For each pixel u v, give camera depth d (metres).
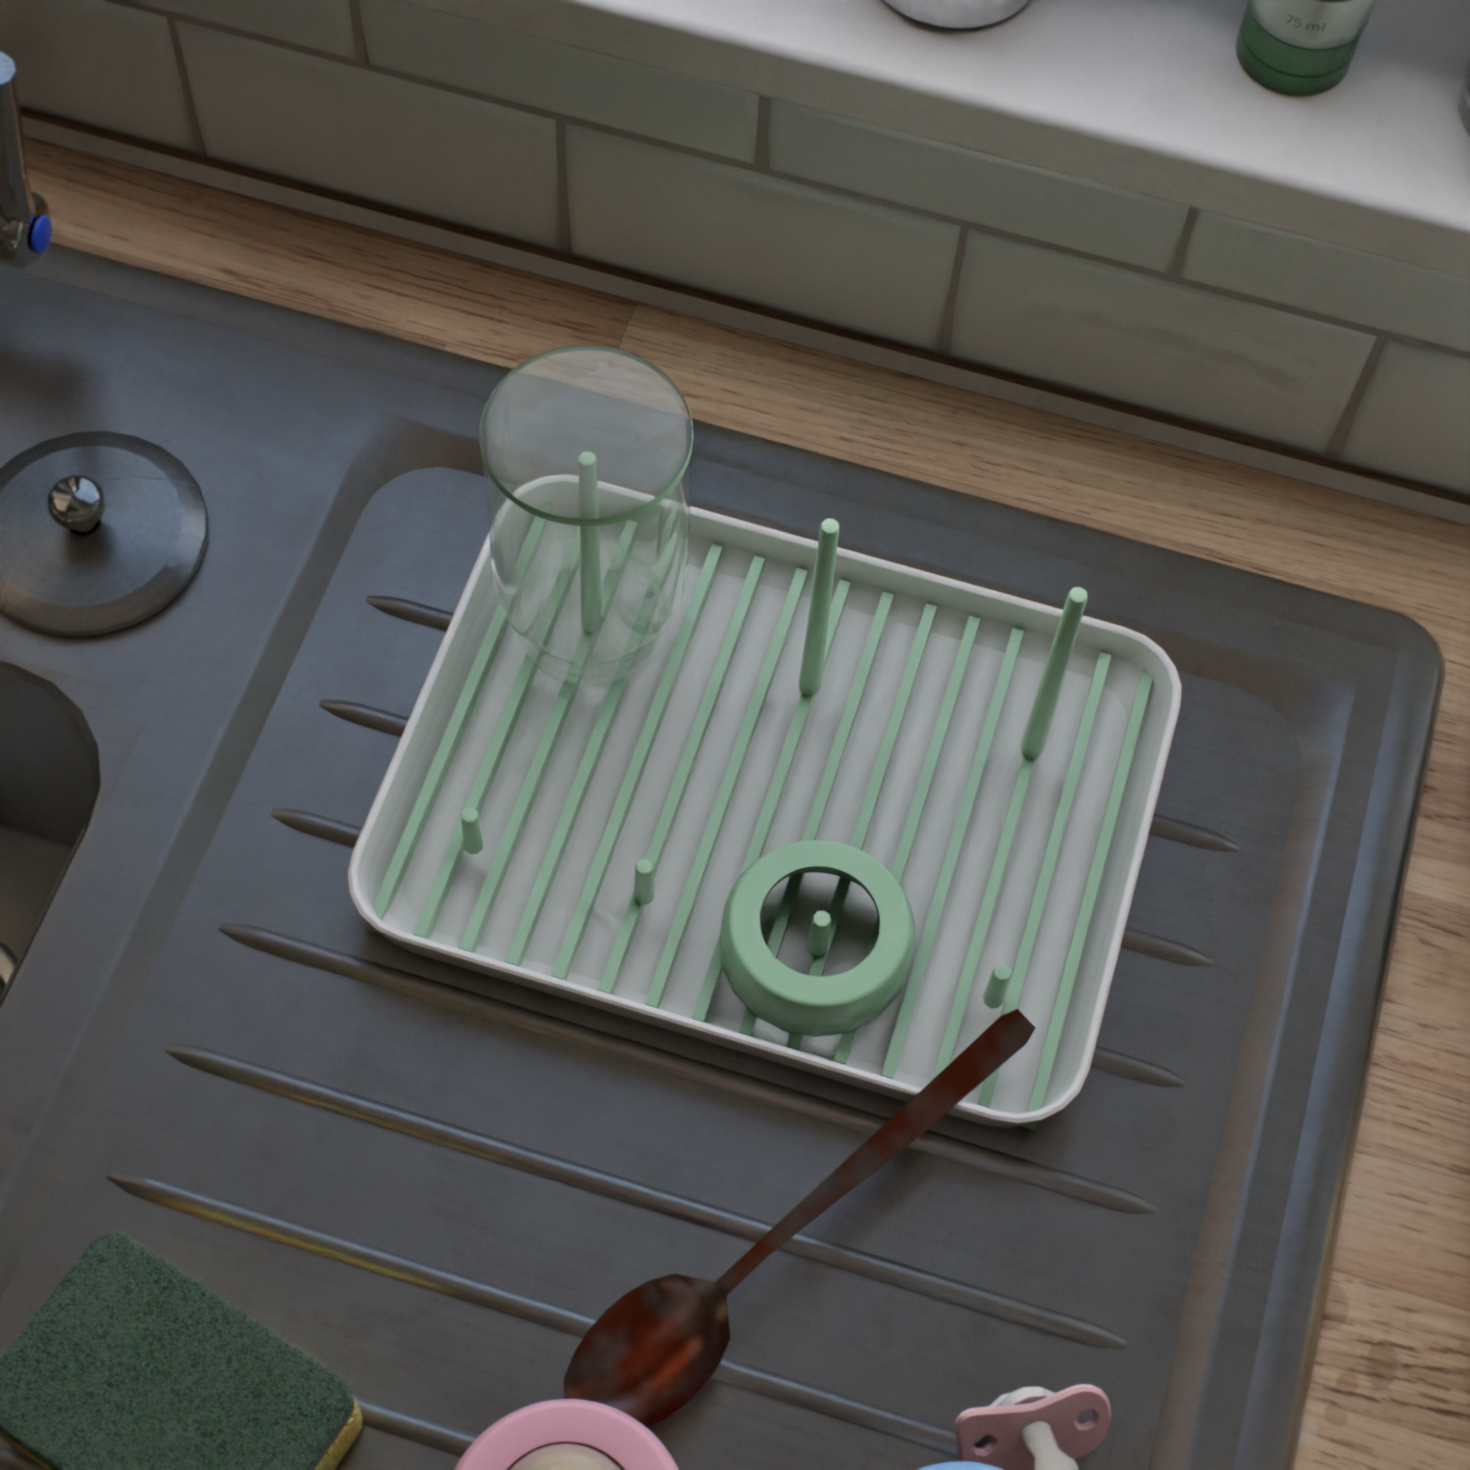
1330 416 0.910
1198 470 0.928
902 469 0.923
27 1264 0.770
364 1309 0.767
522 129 0.907
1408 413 0.894
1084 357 0.922
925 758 0.862
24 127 0.982
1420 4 0.855
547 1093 0.804
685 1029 0.798
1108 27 0.844
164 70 0.939
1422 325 0.854
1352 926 0.837
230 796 0.850
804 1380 0.763
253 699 0.864
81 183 0.972
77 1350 0.724
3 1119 0.785
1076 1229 0.789
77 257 0.950
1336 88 0.834
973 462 0.926
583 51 0.863
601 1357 0.757
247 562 0.889
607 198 0.926
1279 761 0.874
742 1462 0.750
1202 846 0.856
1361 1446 0.756
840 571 0.887
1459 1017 0.826
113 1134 0.791
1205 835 0.856
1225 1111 0.811
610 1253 0.779
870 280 0.921
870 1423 0.755
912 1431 0.754
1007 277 0.896
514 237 0.963
